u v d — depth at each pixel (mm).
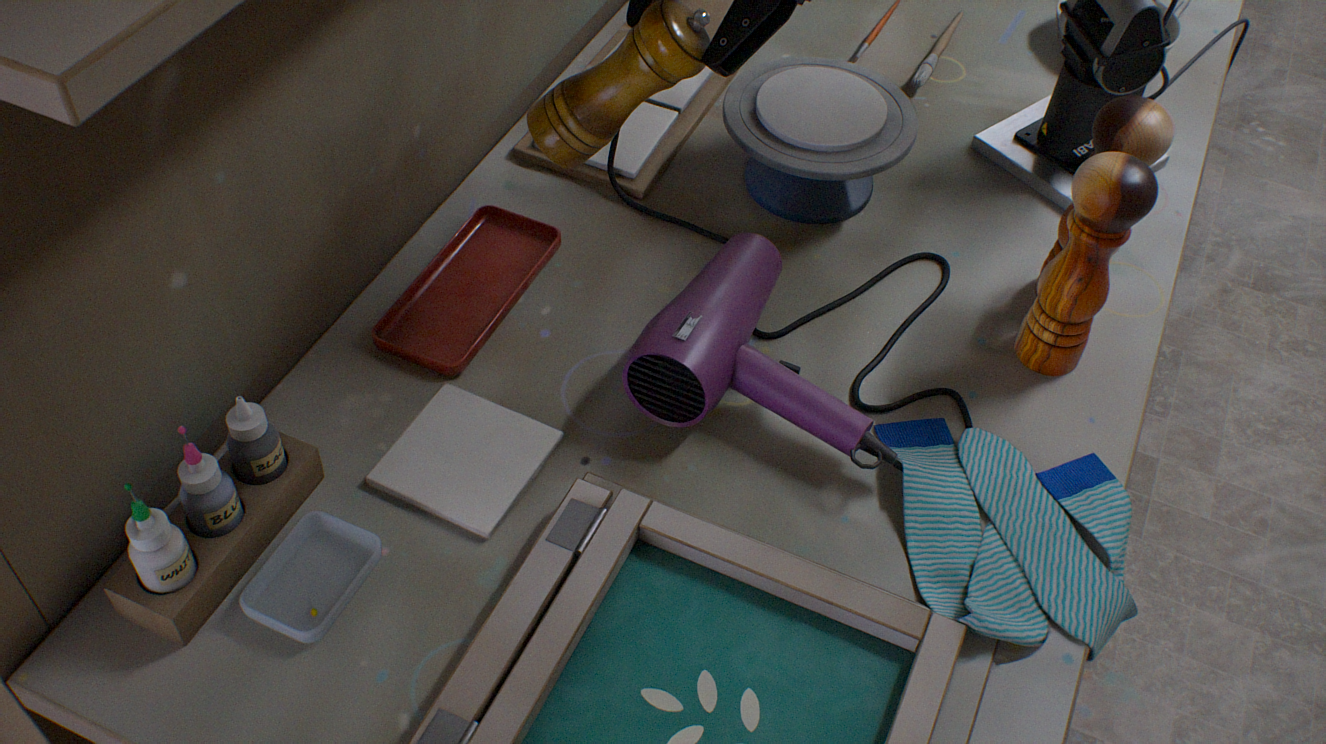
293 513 883
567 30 1263
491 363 994
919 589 864
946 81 1296
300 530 876
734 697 782
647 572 842
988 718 804
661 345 906
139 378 816
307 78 875
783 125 1078
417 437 927
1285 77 2699
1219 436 1983
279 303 941
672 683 787
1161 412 2012
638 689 783
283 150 878
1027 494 925
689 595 832
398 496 897
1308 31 2832
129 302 781
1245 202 2395
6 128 644
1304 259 2289
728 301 956
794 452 947
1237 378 2073
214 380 896
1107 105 945
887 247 1113
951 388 1000
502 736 739
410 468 907
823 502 916
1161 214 1164
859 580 857
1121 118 928
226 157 821
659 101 1214
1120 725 1631
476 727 747
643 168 1153
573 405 968
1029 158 1188
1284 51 2770
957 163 1201
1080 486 934
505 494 896
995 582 870
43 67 401
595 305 1044
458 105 1099
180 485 902
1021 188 1180
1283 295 2219
